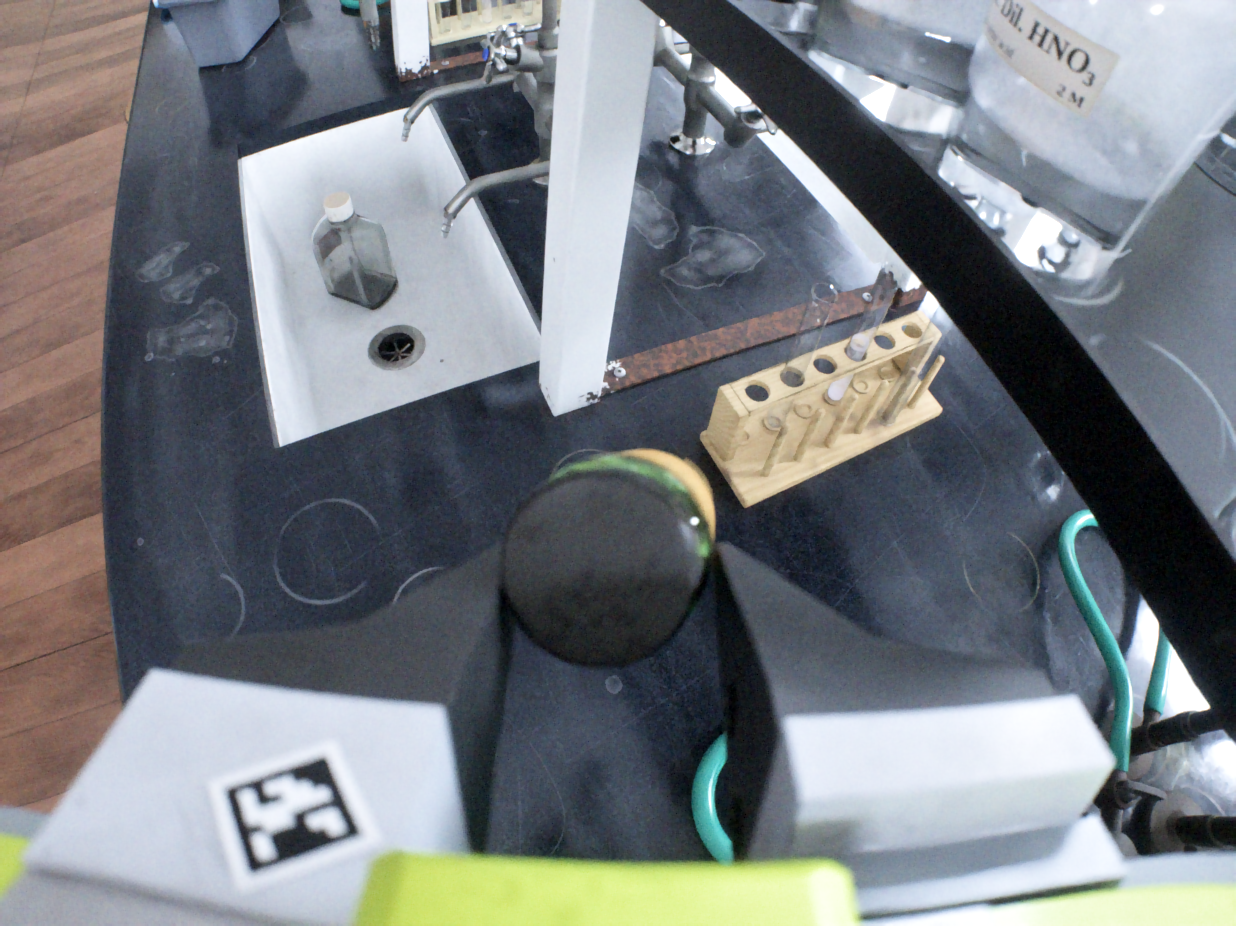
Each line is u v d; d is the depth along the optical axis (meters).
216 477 0.538
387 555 0.512
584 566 0.105
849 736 0.070
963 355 0.632
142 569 0.493
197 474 0.539
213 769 0.062
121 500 0.523
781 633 0.094
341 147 0.847
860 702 0.077
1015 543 0.532
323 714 0.071
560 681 0.470
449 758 0.076
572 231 0.419
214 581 0.493
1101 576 0.517
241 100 0.831
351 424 0.568
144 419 0.564
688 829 0.422
